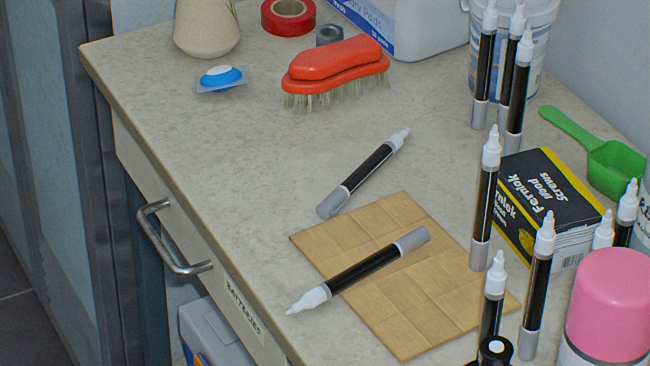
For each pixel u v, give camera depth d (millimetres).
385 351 1061
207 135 1283
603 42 1305
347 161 1255
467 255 1146
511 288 1122
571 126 1248
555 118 1257
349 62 1313
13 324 2237
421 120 1309
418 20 1348
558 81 1367
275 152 1264
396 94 1343
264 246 1158
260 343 1182
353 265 1112
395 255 1127
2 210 2256
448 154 1267
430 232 1169
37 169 1903
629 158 1228
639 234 1130
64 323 2044
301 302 1083
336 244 1154
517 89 1202
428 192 1221
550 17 1258
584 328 801
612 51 1296
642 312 781
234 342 1544
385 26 1376
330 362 1051
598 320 790
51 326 2235
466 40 1410
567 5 1341
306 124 1300
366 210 1191
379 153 1241
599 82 1332
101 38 1483
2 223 2308
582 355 815
